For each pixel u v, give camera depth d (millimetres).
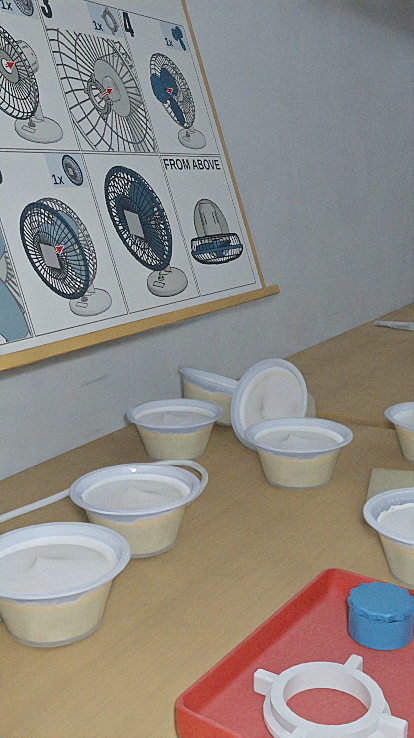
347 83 1144
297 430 657
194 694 347
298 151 1037
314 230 1105
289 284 1058
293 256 1059
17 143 541
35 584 408
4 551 439
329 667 365
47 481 635
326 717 347
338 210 1168
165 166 680
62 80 592
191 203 701
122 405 777
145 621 431
